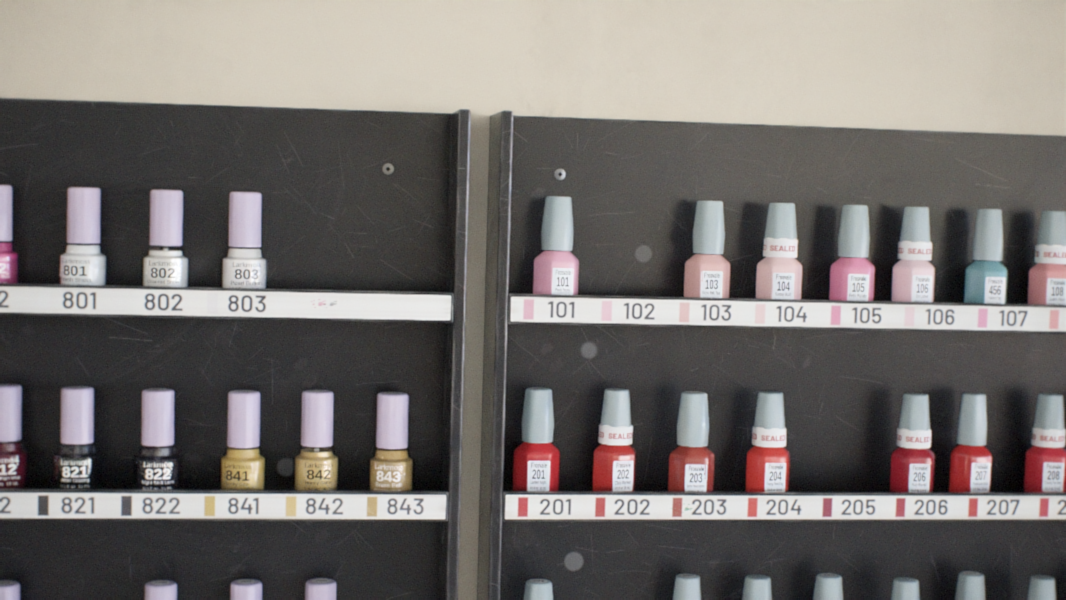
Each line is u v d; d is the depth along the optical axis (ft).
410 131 3.639
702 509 3.563
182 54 3.576
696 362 3.770
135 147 3.560
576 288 3.568
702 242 3.607
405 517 3.475
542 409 3.594
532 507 3.511
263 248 3.615
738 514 3.575
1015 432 3.892
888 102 3.805
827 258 3.794
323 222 3.628
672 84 3.731
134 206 3.569
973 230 3.838
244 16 3.588
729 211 3.753
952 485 3.763
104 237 3.565
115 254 3.571
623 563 3.783
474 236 3.695
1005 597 3.921
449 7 3.648
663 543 3.793
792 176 3.768
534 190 3.688
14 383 3.563
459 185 3.437
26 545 3.593
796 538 3.836
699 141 3.731
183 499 3.407
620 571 3.784
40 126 3.529
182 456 3.625
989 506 3.655
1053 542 3.927
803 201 3.776
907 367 3.842
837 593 3.730
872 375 3.831
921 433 3.698
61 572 3.608
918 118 3.818
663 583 3.800
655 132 3.716
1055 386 3.897
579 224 3.708
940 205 3.822
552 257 3.531
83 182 3.550
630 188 3.718
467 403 3.723
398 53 3.640
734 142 3.743
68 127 3.537
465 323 3.708
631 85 3.718
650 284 3.741
